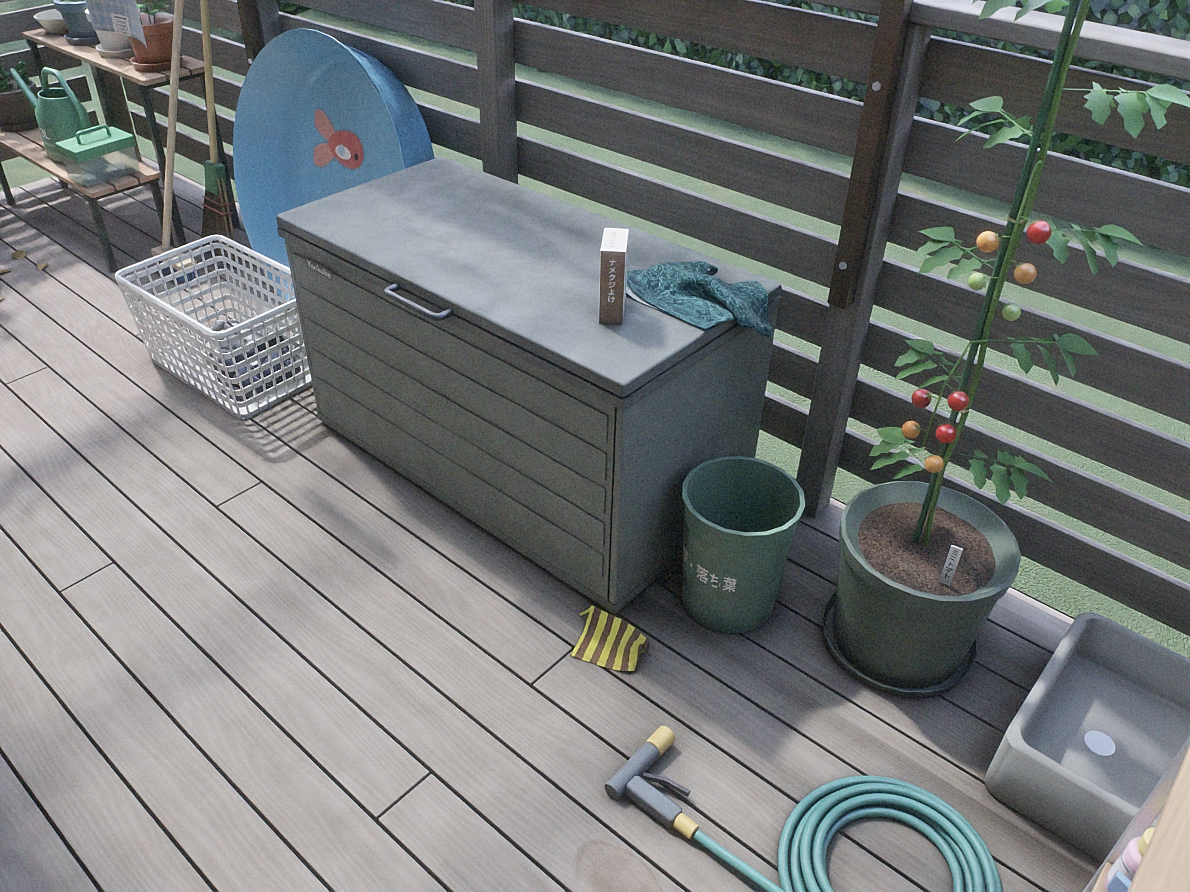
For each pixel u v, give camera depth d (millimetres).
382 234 1927
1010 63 1451
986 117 3466
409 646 1783
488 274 1792
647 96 1949
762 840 1479
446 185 2136
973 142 1546
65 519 2048
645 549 1818
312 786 1542
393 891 1403
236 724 1635
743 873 1413
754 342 1804
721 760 1595
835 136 1708
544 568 1933
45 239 3165
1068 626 1843
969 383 1754
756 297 1729
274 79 2639
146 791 1527
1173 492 1584
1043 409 1678
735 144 1861
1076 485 1700
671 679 1731
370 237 1915
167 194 2883
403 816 1503
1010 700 1700
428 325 1805
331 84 2626
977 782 1564
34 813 1488
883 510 1739
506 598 1888
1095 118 1142
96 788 1528
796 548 2013
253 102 2678
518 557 1978
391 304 1861
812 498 2065
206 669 1730
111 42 2935
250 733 1621
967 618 1579
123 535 2011
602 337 1613
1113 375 1564
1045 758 1441
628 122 2014
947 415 1826
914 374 1826
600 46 1970
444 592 1896
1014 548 1624
